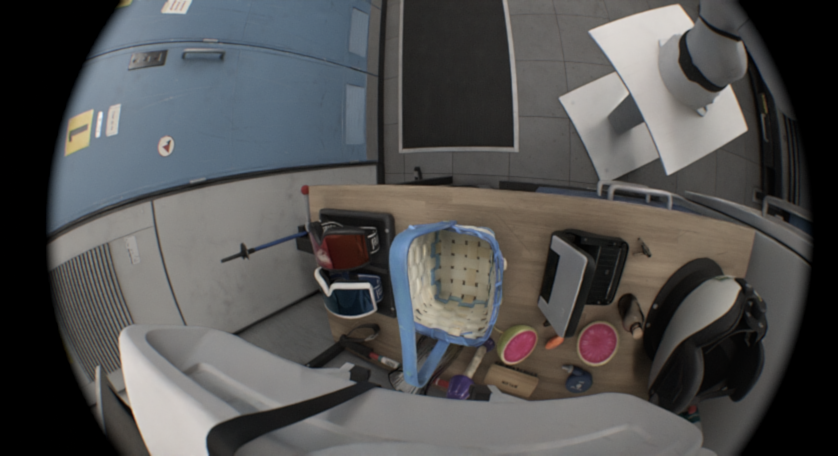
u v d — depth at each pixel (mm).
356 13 986
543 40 924
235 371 55
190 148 508
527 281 424
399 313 263
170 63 326
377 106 1306
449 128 1282
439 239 468
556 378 432
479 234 328
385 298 584
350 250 484
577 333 395
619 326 352
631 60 310
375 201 537
